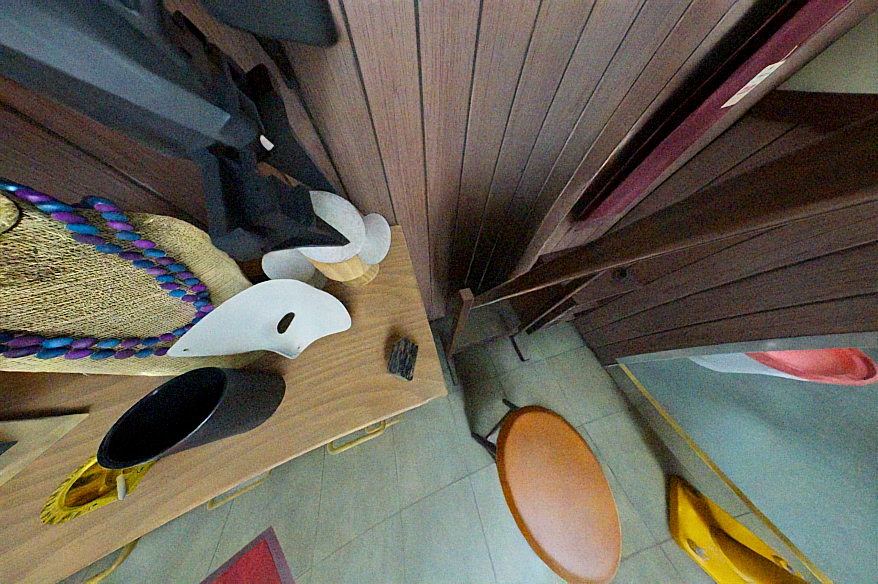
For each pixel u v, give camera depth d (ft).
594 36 1.178
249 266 1.321
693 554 2.715
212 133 0.334
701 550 2.673
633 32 1.236
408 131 1.215
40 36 0.258
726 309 2.354
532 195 2.001
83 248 0.720
